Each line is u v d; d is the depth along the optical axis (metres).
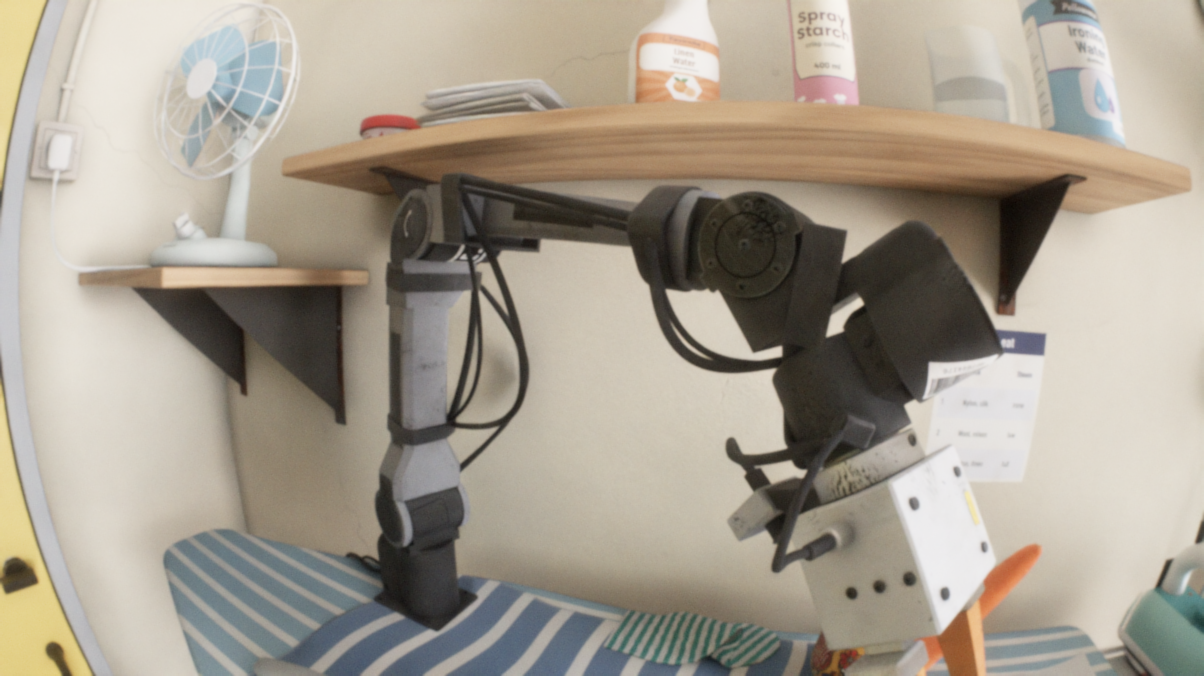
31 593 0.174
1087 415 0.351
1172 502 0.294
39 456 0.397
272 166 0.689
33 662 0.150
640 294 0.507
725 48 0.458
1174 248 0.292
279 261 0.689
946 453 0.191
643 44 0.371
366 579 0.508
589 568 0.547
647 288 0.504
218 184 0.719
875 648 0.157
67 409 0.456
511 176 0.500
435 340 0.445
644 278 0.274
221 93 0.469
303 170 0.437
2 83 0.146
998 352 0.164
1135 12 0.266
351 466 0.662
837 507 0.182
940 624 0.135
